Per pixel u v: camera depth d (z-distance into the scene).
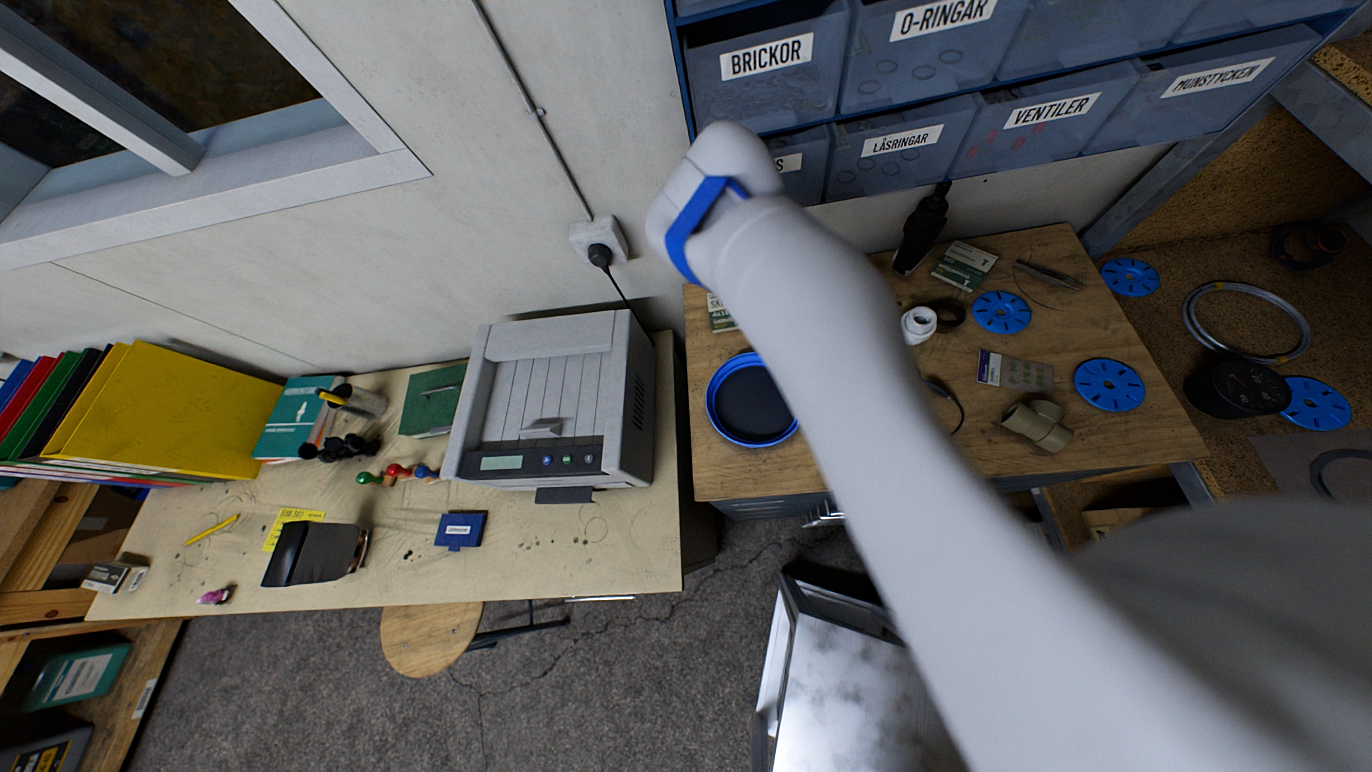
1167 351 0.657
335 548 0.826
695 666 1.316
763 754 0.921
